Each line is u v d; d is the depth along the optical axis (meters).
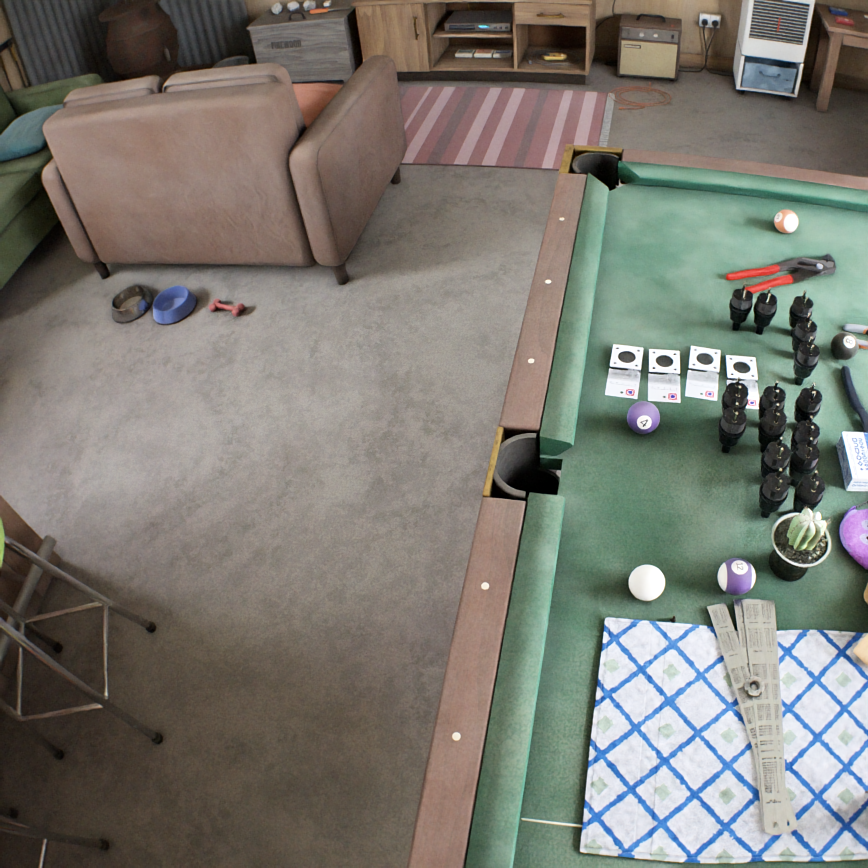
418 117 3.403
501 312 2.469
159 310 2.420
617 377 1.193
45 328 2.460
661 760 0.801
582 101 3.507
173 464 2.046
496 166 3.079
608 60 3.884
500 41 3.804
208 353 2.350
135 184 2.195
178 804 1.413
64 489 1.972
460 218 2.828
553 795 0.778
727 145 3.250
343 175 2.282
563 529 1.010
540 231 2.770
